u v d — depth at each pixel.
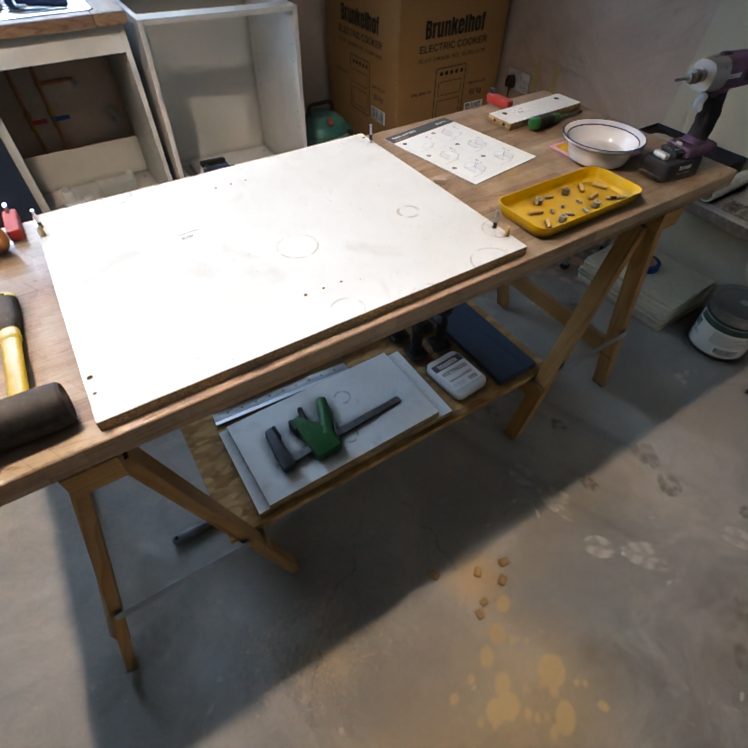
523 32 2.221
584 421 1.600
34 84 2.019
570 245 0.890
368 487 1.433
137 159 2.361
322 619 1.191
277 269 0.790
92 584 1.242
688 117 1.786
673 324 1.922
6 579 1.249
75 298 0.737
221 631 1.172
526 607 1.213
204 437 1.250
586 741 1.035
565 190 0.980
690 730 1.049
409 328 1.531
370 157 1.066
